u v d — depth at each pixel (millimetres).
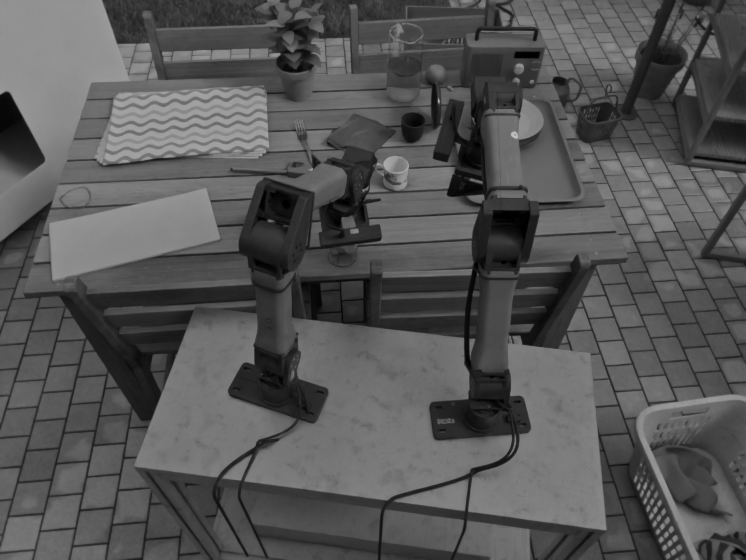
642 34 3485
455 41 3309
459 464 1145
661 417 1806
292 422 1189
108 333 1413
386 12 3505
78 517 1814
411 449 1161
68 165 1644
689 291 2372
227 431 1175
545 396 1235
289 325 1082
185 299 1333
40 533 1782
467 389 1241
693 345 2222
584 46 3399
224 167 1653
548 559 1297
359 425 1188
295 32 1683
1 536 1775
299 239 953
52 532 1783
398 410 1209
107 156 1647
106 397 2046
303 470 1132
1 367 2105
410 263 1464
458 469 1140
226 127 1741
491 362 1076
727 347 2220
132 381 1799
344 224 1248
